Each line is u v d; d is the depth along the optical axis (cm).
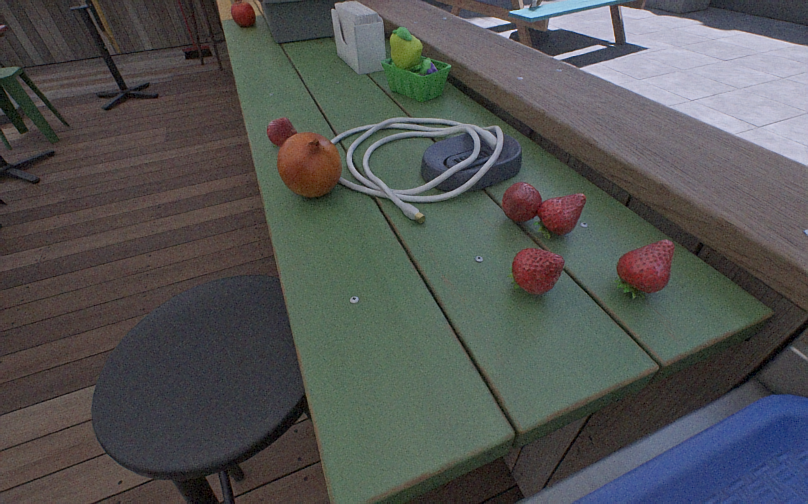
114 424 49.3
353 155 55.1
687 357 30.5
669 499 24.8
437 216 44.0
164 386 53.2
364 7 78.9
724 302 33.6
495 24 476.9
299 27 97.6
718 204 35.6
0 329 155.5
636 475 24.9
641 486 24.4
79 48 423.5
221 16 125.8
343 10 78.6
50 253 189.0
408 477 24.4
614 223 41.9
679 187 37.8
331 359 30.9
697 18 462.3
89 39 422.1
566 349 30.8
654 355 30.2
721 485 25.9
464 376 29.4
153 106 322.8
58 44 415.1
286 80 79.0
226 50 437.0
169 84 361.1
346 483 24.3
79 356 144.6
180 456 46.1
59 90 360.3
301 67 84.7
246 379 53.5
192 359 56.2
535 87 58.0
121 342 58.5
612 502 23.8
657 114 49.7
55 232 201.1
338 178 45.9
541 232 41.3
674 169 40.1
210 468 45.6
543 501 27.5
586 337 31.5
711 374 41.7
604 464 29.1
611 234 40.6
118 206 216.5
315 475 111.8
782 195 36.2
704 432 26.7
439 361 30.4
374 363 30.5
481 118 62.4
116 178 239.1
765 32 410.5
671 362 29.8
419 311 34.1
